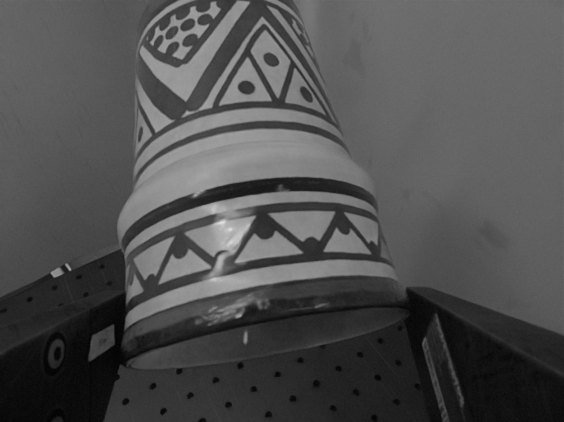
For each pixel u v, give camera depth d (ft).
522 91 0.768
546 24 0.687
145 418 1.201
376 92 1.107
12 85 1.068
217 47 0.393
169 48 0.410
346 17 1.104
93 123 1.230
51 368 0.271
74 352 0.302
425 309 0.357
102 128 1.254
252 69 0.384
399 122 1.057
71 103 1.164
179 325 0.291
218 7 0.416
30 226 1.359
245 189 0.320
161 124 0.381
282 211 0.317
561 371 0.189
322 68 1.262
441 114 0.948
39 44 1.032
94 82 1.153
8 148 1.170
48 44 1.040
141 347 0.307
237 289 0.291
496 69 0.795
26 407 0.245
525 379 0.212
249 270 0.297
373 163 1.233
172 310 0.300
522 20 0.718
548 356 0.209
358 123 1.251
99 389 0.343
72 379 0.299
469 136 0.912
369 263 0.332
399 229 1.268
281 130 0.360
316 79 0.431
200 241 0.312
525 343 0.230
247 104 0.365
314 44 1.247
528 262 0.908
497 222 0.946
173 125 0.371
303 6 1.253
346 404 1.224
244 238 0.306
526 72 0.748
